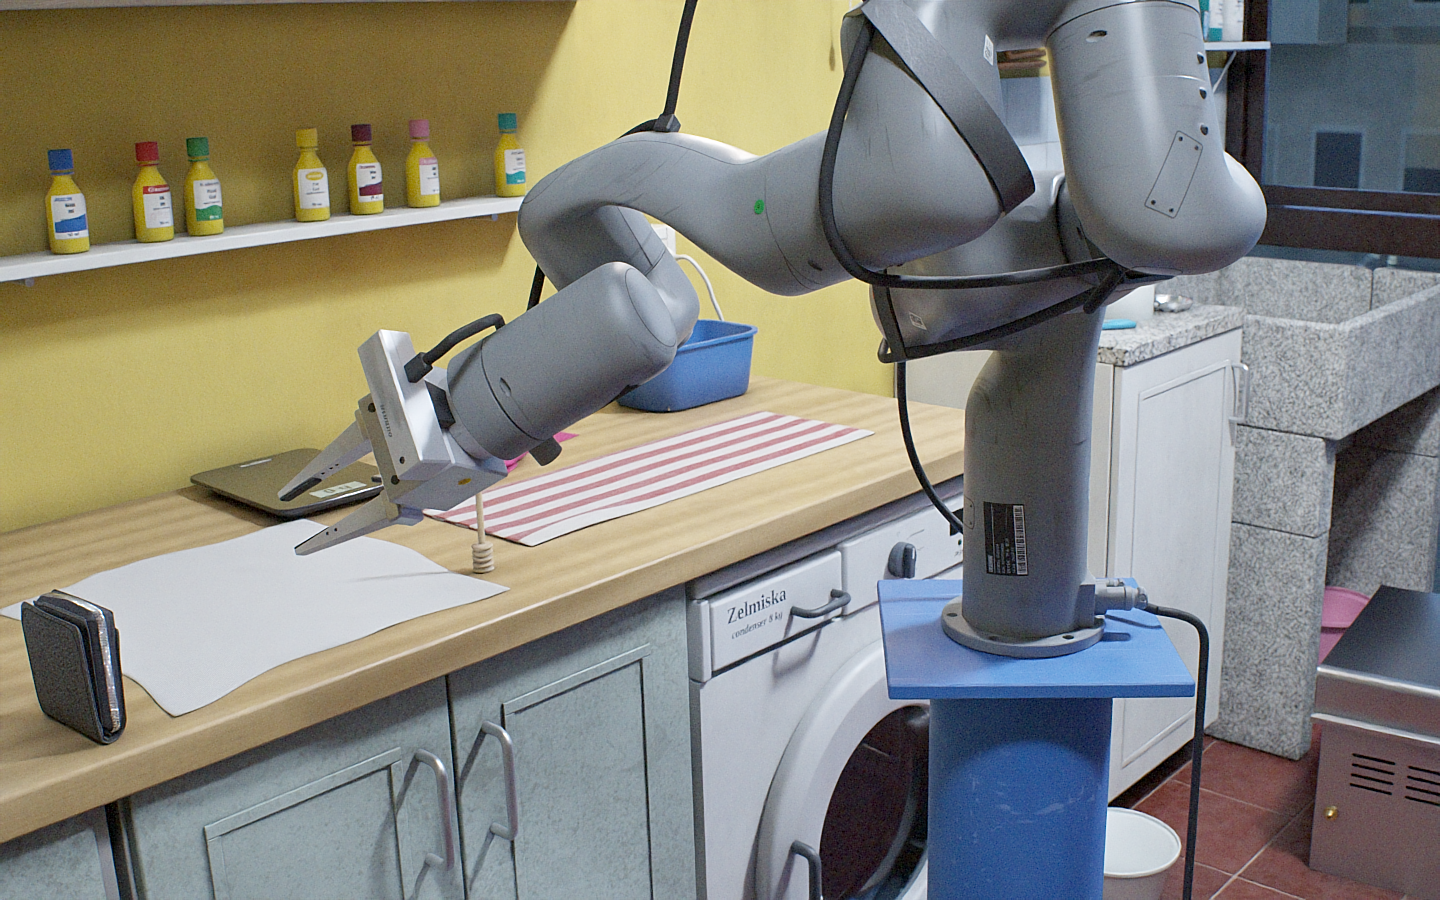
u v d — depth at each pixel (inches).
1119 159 30.38
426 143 72.76
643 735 58.75
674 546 58.21
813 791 65.73
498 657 52.61
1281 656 113.54
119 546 59.86
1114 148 30.44
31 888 40.80
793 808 64.99
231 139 67.48
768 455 70.31
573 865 56.88
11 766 40.84
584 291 35.42
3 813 39.09
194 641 49.71
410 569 56.29
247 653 48.61
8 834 39.27
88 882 42.09
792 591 64.27
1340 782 96.95
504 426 36.32
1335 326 106.13
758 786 64.88
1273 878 98.49
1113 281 34.02
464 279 78.49
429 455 34.87
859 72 31.44
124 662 47.98
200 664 47.77
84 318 63.56
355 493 64.08
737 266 34.29
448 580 54.99
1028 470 42.89
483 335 79.96
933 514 71.48
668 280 38.20
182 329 67.07
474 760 52.45
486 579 55.11
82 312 63.45
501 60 78.14
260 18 67.61
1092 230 31.41
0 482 61.80
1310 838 103.26
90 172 62.79
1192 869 47.51
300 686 46.01
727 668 62.52
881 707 68.87
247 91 67.70
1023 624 44.02
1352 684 95.01
